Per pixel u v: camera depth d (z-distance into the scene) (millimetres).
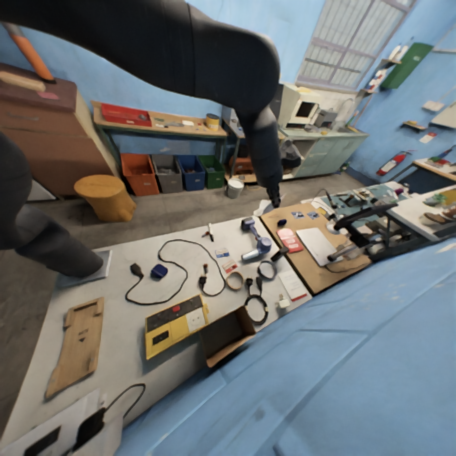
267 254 834
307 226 1039
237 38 187
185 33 179
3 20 194
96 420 327
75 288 573
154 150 2105
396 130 3122
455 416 109
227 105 232
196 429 224
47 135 1301
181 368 498
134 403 445
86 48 201
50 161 1426
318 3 1769
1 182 259
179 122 1901
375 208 606
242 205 2321
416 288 316
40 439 371
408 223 817
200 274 686
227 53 192
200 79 203
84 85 1513
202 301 576
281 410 169
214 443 181
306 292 744
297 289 737
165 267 651
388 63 2647
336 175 3709
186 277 660
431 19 2474
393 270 565
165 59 184
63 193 1657
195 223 1908
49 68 1408
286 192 2815
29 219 384
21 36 1208
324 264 846
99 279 601
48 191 1612
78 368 464
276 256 755
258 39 189
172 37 177
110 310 551
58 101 1229
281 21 1723
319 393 163
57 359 473
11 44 1309
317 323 357
